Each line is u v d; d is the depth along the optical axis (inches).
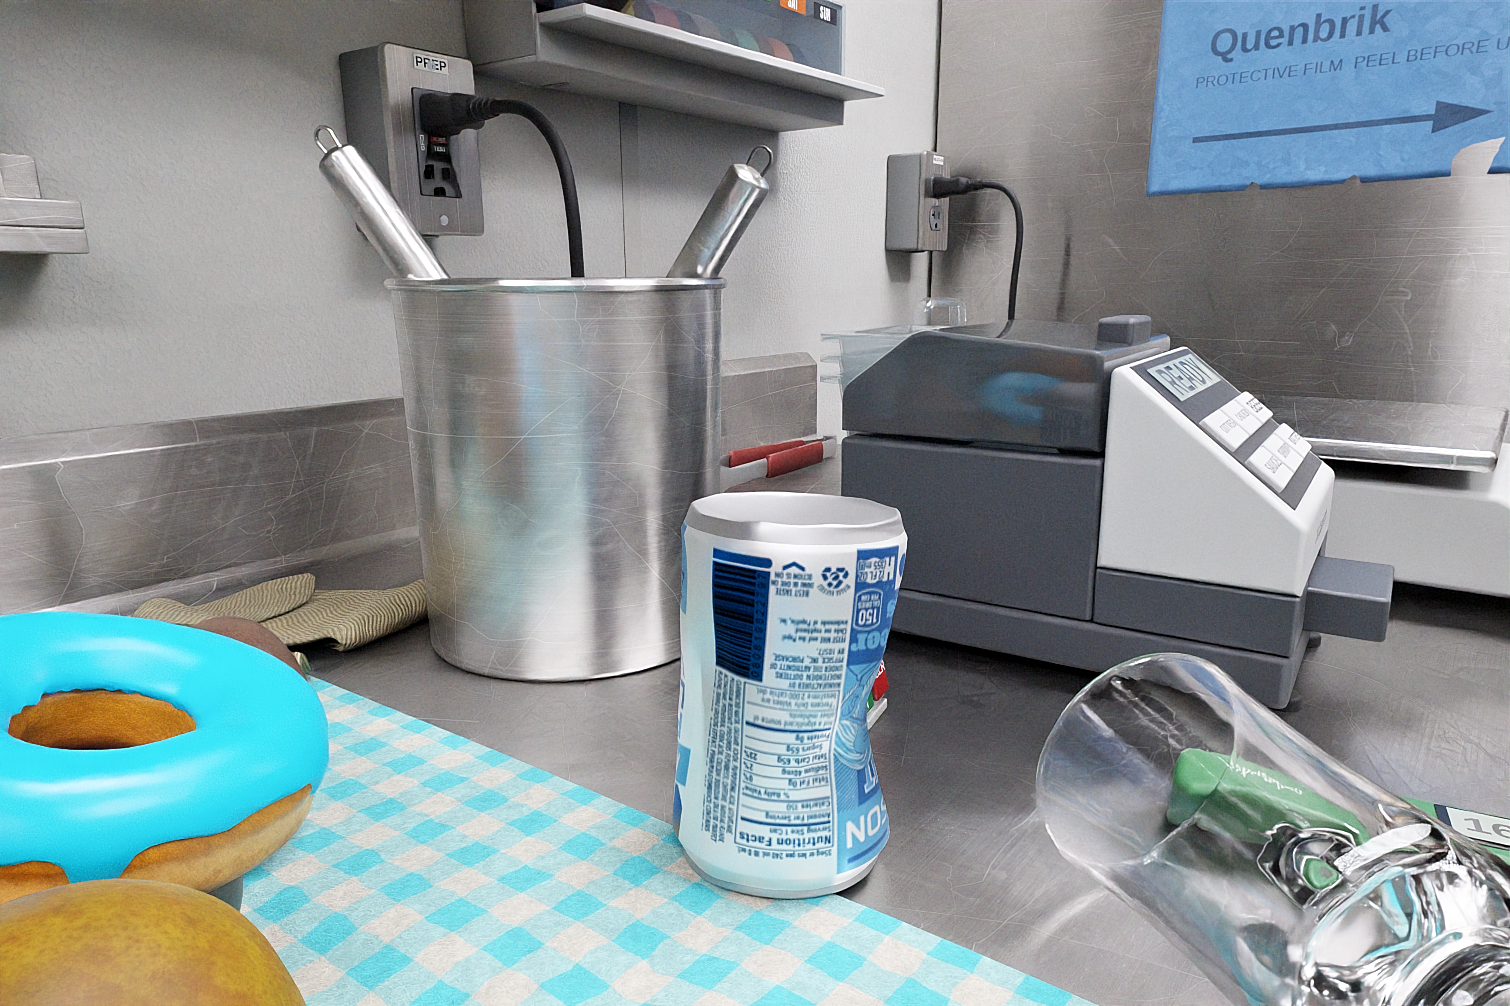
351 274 27.54
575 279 16.67
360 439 27.03
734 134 39.62
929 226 48.99
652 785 14.77
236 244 25.07
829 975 10.53
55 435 21.93
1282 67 42.50
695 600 11.78
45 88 21.67
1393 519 22.71
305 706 9.94
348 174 17.87
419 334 17.61
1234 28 43.25
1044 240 49.60
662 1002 10.14
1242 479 16.26
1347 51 41.12
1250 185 43.93
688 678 12.29
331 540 26.74
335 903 11.80
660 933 11.24
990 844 13.23
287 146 25.76
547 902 11.74
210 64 24.13
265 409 26.14
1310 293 43.33
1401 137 40.58
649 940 11.11
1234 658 16.84
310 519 26.20
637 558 18.29
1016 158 49.70
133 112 22.99
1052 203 49.05
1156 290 46.94
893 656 19.68
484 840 13.15
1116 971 10.88
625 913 11.55
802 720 11.31
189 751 8.57
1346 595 17.17
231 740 8.85
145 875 8.15
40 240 20.20
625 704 17.55
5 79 21.13
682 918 11.50
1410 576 22.72
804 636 11.15
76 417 22.83
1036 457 18.00
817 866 11.65
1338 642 20.41
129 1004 6.19
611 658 18.50
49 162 21.87
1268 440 18.31
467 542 18.08
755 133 40.66
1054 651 18.50
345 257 27.35
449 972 10.55
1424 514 22.36
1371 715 17.10
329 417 26.48
